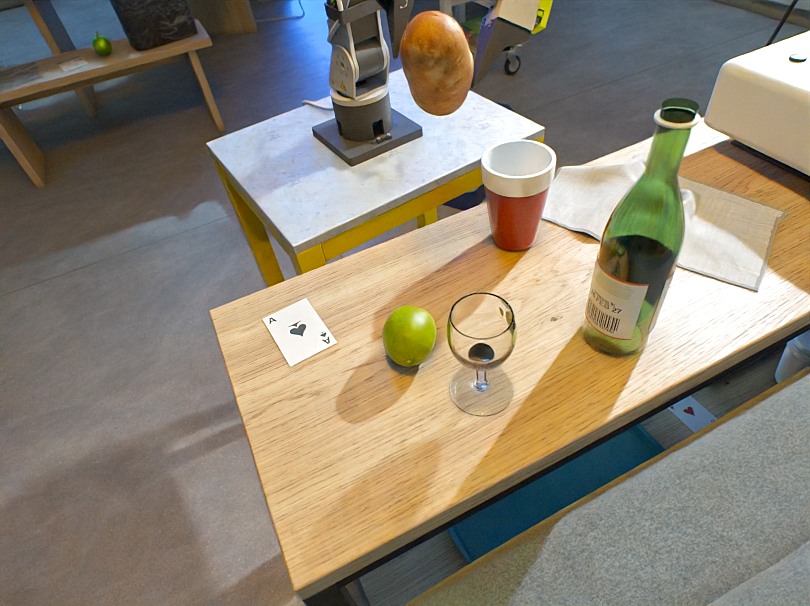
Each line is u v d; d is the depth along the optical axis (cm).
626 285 46.2
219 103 298.5
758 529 44.7
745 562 43.0
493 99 266.9
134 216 226.9
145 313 183.5
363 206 75.2
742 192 69.6
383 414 51.7
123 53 239.2
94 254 210.8
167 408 154.1
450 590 44.3
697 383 53.2
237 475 136.8
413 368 55.2
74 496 137.6
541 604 42.5
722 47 280.6
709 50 279.8
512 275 63.3
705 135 79.9
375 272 66.3
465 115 90.8
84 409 157.1
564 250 65.4
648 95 253.0
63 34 306.2
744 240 62.6
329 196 77.9
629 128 234.2
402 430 50.3
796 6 280.9
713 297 57.7
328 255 75.3
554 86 269.8
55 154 275.8
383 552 44.5
